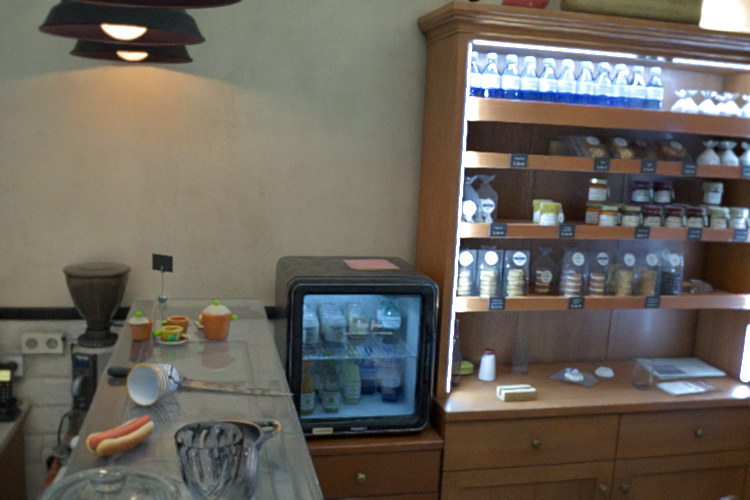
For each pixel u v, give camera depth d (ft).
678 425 8.412
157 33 5.900
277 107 8.322
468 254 8.097
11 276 7.983
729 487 8.763
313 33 8.277
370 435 7.705
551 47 7.730
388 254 8.883
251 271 8.556
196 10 7.965
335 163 8.568
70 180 7.961
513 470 8.025
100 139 7.962
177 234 8.305
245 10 8.077
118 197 8.101
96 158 7.985
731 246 9.292
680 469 8.522
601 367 9.222
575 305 8.293
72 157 7.928
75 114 7.865
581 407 8.028
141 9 4.928
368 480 7.546
